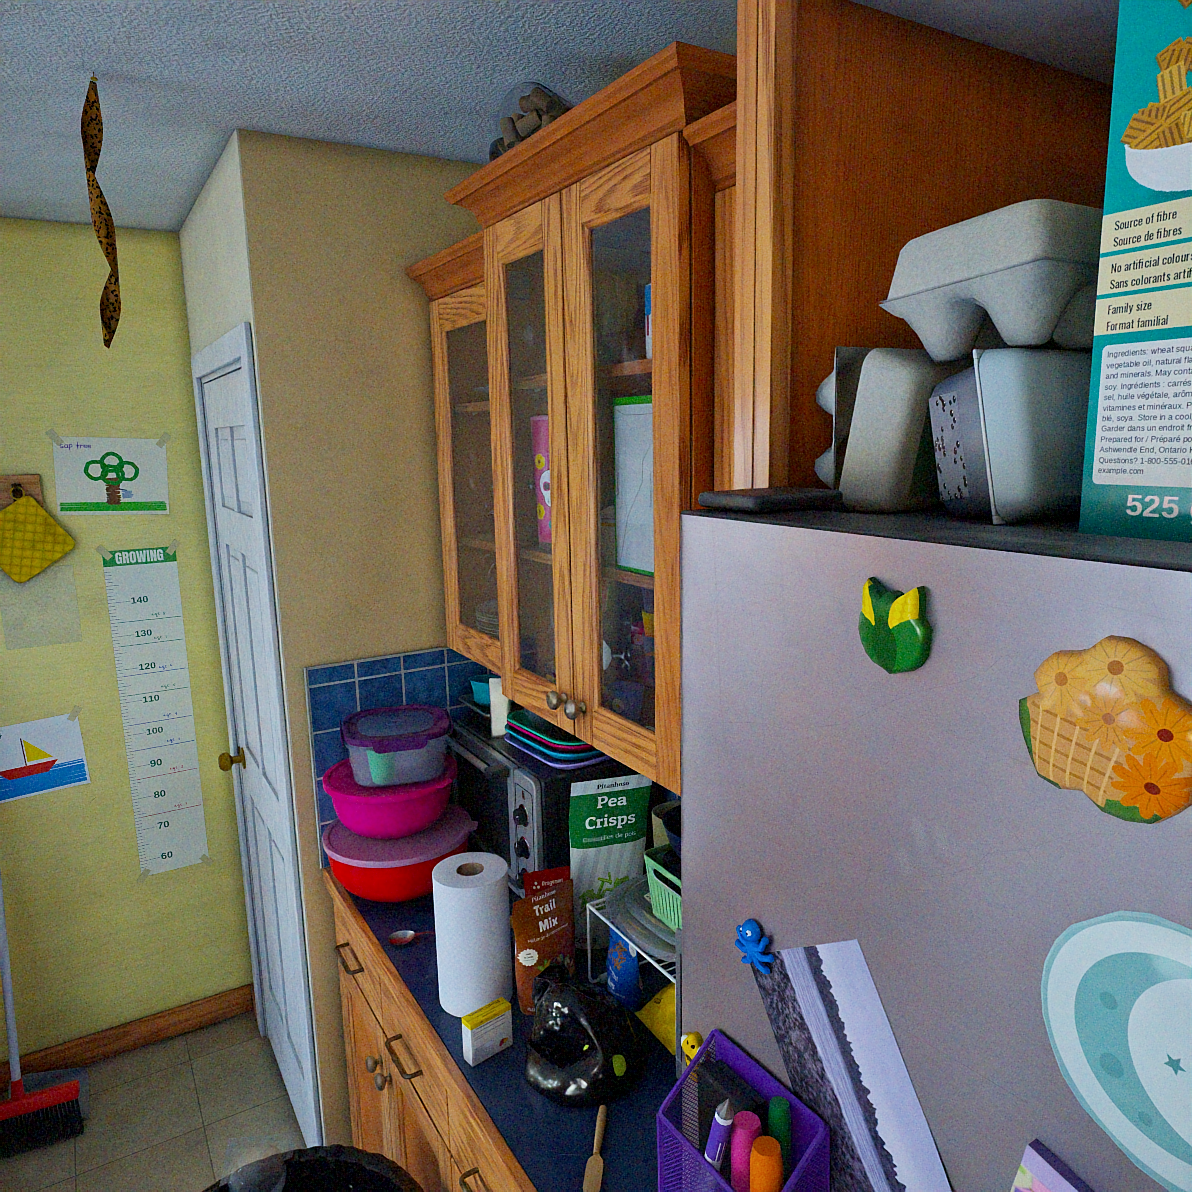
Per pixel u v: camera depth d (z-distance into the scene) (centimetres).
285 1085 253.6
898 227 64.6
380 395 186.9
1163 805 30.8
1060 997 35.7
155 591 257.9
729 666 52.1
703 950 57.7
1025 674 35.6
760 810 51.0
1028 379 46.3
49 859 253.6
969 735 38.2
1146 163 38.5
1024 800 36.2
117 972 267.5
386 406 187.9
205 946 280.0
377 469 188.9
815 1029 48.9
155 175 194.2
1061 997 35.7
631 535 129.2
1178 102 37.2
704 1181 52.0
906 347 66.8
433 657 200.9
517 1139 118.7
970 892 39.1
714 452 111.1
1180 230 37.7
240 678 244.9
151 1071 262.5
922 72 63.6
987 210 69.3
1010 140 69.5
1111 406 40.9
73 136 168.4
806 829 47.8
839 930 46.5
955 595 38.0
